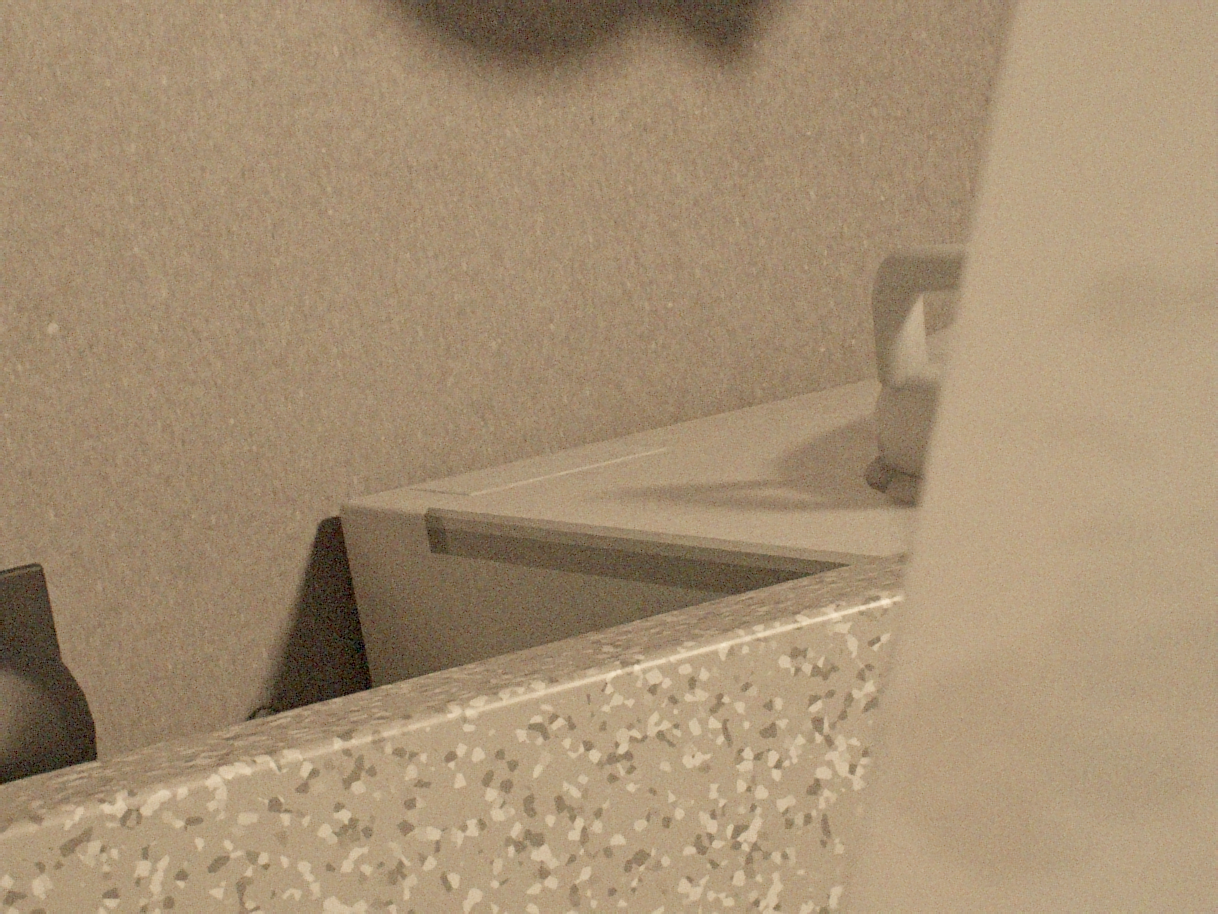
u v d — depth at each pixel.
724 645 0.650
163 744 0.638
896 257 1.258
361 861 0.618
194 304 1.558
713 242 1.673
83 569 1.538
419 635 1.516
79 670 1.539
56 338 1.530
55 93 1.526
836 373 1.706
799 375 1.696
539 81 1.630
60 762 1.018
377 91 1.594
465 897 0.627
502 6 1.620
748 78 1.679
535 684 0.634
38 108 1.523
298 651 1.585
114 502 1.544
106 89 1.536
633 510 1.357
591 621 1.351
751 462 1.440
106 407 1.541
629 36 1.650
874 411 1.332
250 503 1.572
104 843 0.597
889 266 1.260
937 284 1.232
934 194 1.727
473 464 1.621
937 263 1.228
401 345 1.603
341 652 1.594
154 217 1.548
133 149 1.543
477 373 1.620
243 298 1.568
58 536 1.533
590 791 0.638
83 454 1.537
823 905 0.660
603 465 1.535
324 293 1.585
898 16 1.715
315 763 0.614
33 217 1.523
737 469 1.425
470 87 1.614
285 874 0.612
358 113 1.590
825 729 0.659
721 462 1.457
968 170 1.736
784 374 1.693
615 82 1.647
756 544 1.218
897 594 0.666
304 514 1.584
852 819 0.663
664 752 0.644
